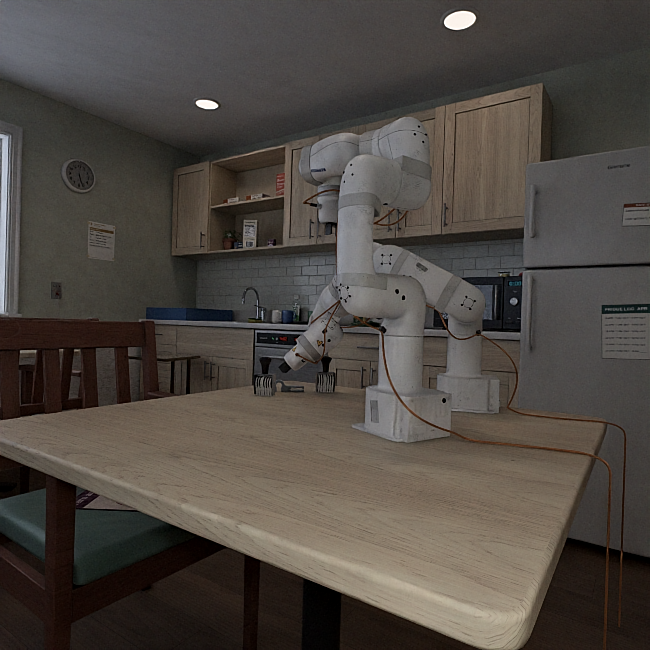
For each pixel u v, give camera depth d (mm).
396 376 835
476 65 2750
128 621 1456
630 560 1939
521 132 2570
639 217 1903
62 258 3432
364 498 529
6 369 1283
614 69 2603
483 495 550
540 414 1075
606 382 1962
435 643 1398
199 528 481
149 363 1616
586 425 968
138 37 2575
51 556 890
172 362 3534
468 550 414
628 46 2522
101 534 1026
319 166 962
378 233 3039
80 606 935
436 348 2524
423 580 363
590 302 1998
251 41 2580
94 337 1484
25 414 1920
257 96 3214
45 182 3320
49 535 895
